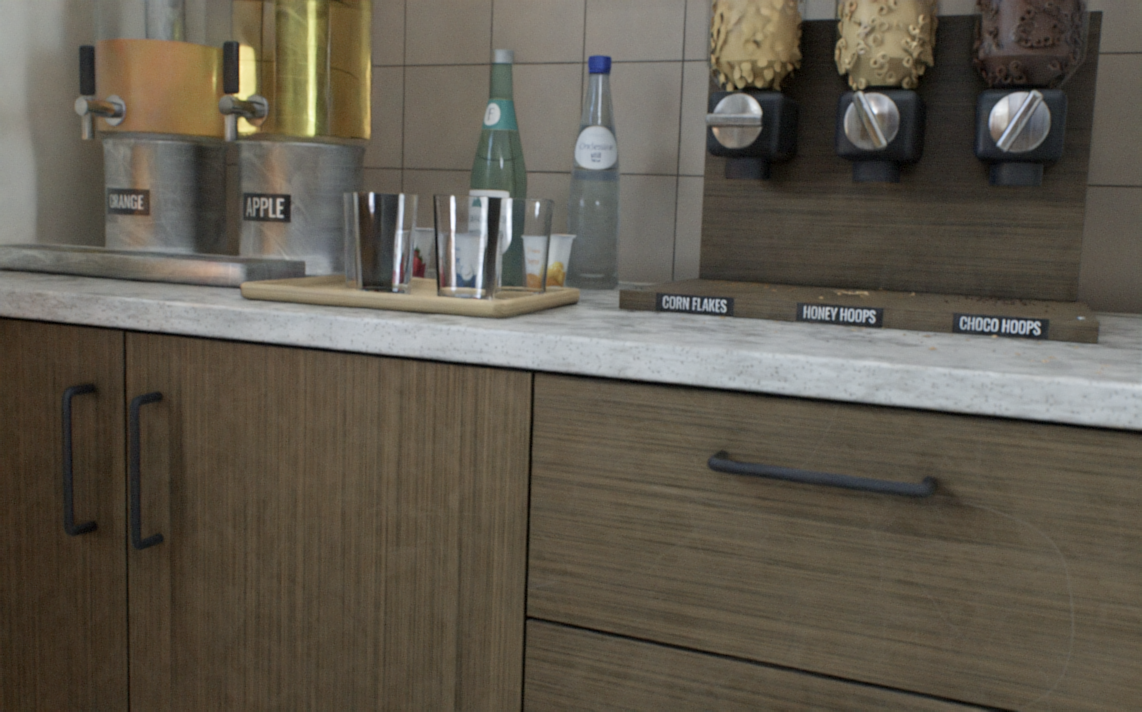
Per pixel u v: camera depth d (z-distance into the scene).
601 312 1.161
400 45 1.734
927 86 1.327
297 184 1.445
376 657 1.057
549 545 0.973
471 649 1.014
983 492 0.826
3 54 1.591
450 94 1.708
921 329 1.089
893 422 0.847
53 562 1.215
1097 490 0.795
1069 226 1.281
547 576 0.977
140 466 1.152
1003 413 0.805
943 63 1.317
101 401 1.165
